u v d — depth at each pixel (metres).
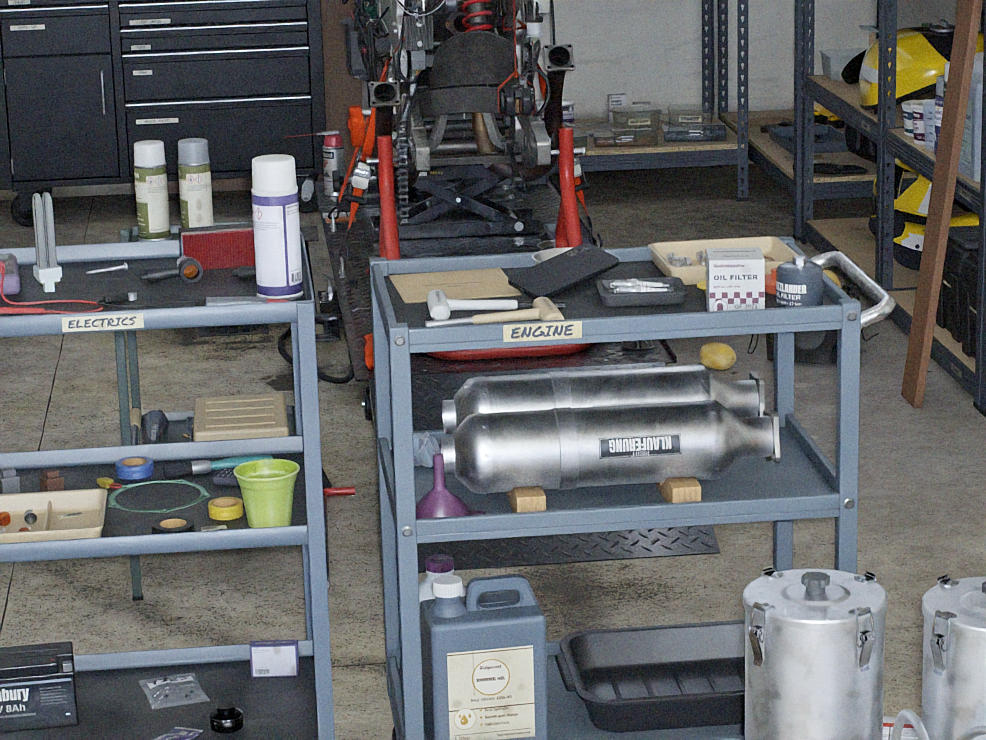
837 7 8.564
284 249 3.467
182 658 3.952
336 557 4.917
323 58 8.385
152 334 6.628
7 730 3.710
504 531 3.501
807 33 7.309
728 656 3.960
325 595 3.482
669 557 4.867
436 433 3.889
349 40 6.660
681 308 3.558
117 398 6.047
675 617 4.559
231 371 6.254
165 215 4.973
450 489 3.681
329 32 8.366
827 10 8.563
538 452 3.542
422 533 3.488
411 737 3.568
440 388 5.309
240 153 7.954
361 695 4.250
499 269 3.810
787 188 7.589
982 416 5.714
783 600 2.660
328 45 8.376
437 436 3.890
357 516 5.153
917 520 5.036
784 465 3.749
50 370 6.309
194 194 4.957
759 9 8.535
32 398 6.066
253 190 3.459
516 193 7.161
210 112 7.908
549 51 6.020
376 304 3.808
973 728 2.583
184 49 8.265
